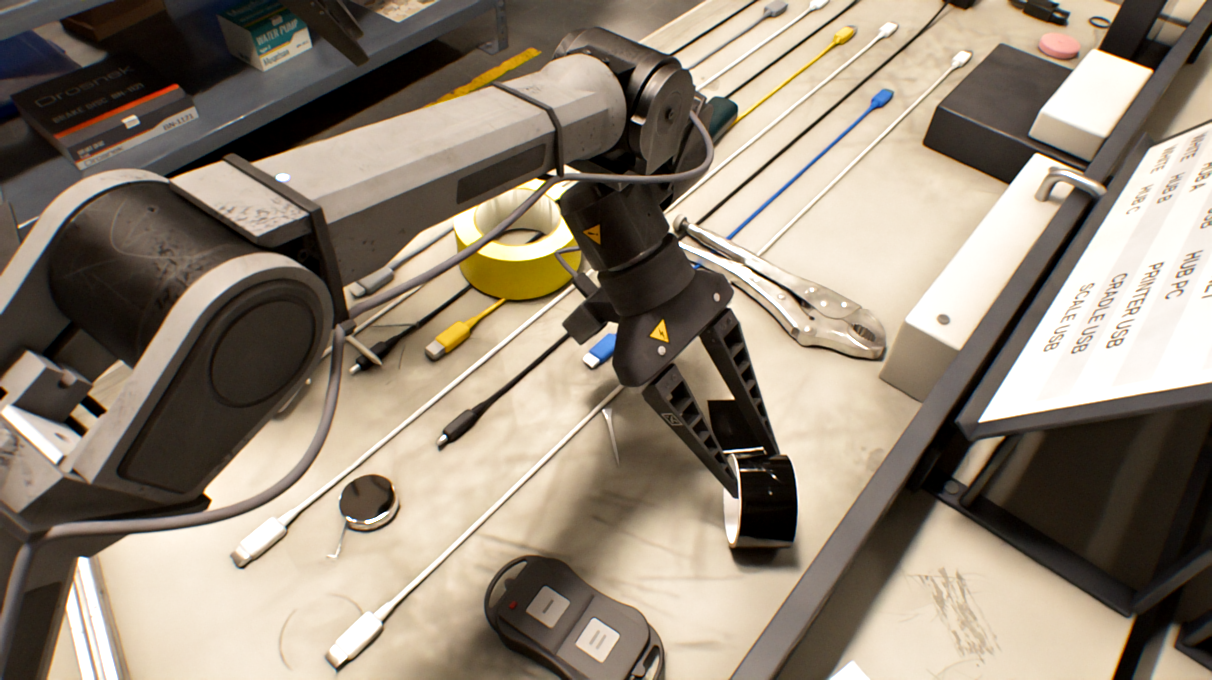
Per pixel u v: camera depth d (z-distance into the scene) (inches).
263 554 22.71
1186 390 17.20
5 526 8.83
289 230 10.81
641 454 25.40
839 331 28.35
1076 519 24.50
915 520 24.26
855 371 27.95
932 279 31.10
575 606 21.29
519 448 25.36
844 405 26.97
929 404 22.24
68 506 9.42
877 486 20.47
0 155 74.01
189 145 76.41
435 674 20.78
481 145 13.79
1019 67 37.58
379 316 28.61
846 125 37.61
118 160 74.20
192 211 10.75
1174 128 38.64
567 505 24.13
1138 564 23.61
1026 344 23.64
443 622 21.67
